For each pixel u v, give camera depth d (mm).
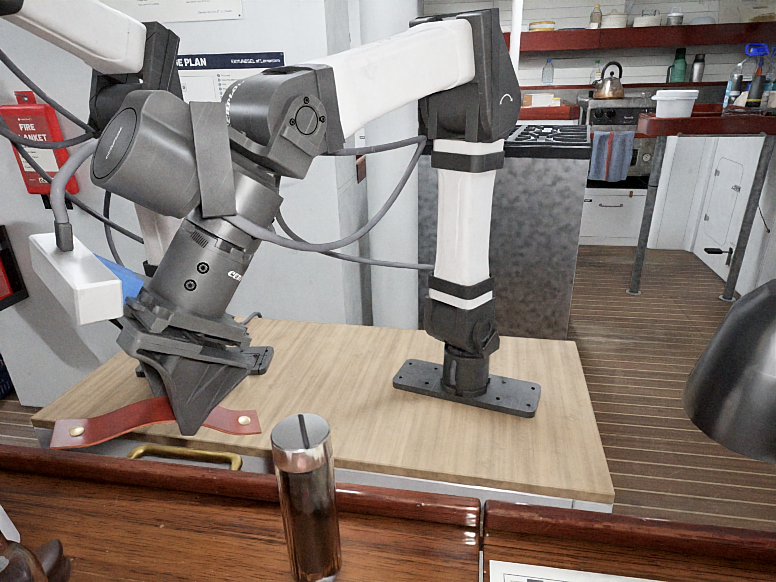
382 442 612
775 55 3626
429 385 703
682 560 456
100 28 527
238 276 374
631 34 3672
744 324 191
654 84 3768
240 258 367
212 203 328
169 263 356
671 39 3641
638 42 3684
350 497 505
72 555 478
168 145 307
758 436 194
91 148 322
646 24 3678
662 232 3515
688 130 2425
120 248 1666
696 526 458
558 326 2012
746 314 192
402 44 428
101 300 289
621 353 2299
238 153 385
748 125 2373
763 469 1625
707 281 3024
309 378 745
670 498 1527
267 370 768
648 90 3796
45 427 677
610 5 3909
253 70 1358
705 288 2931
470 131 523
